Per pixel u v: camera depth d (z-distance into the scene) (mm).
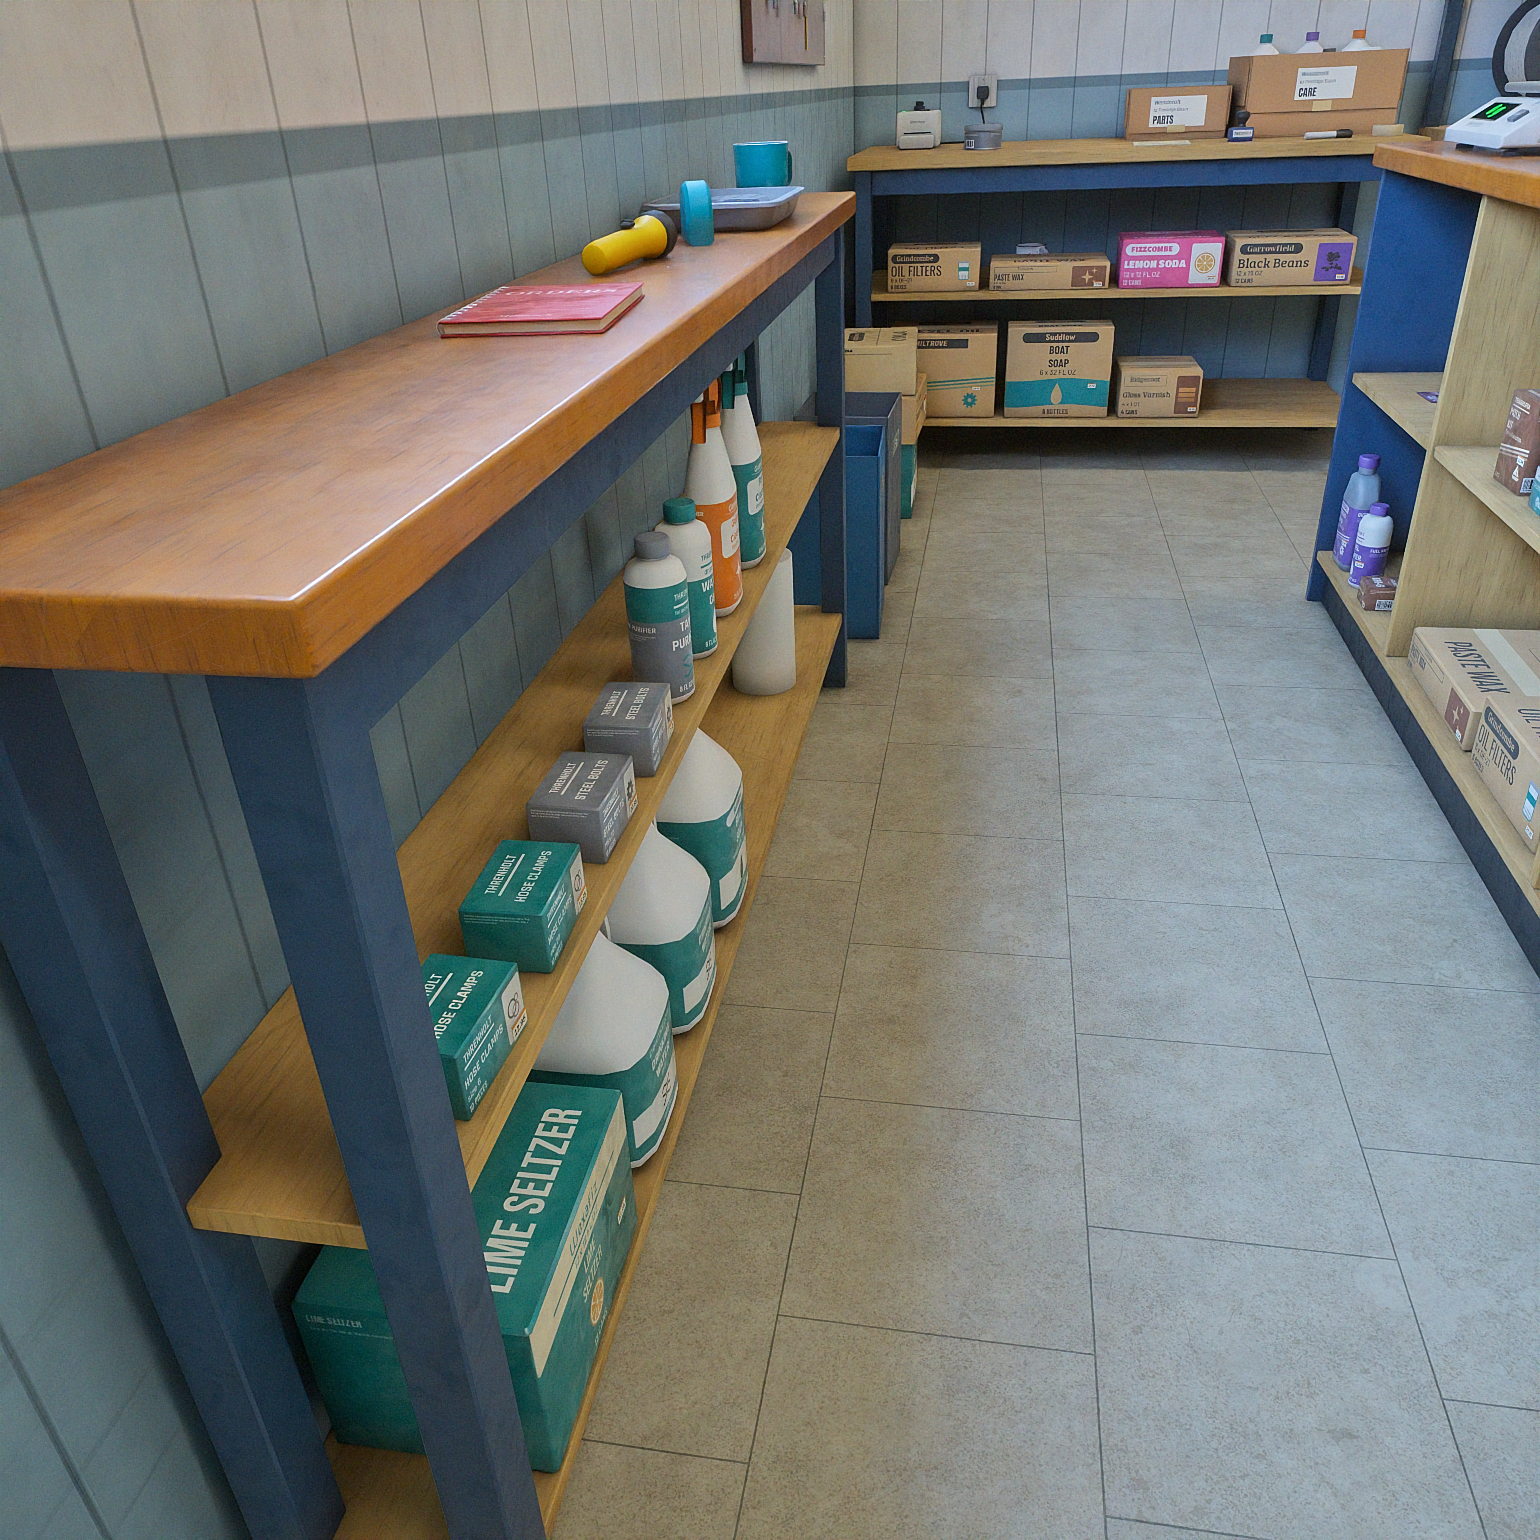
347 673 546
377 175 991
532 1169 977
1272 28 3612
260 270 842
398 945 608
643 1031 1133
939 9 3731
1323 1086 1466
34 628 494
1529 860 1648
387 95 1000
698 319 1059
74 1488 721
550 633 1434
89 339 687
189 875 798
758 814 1754
